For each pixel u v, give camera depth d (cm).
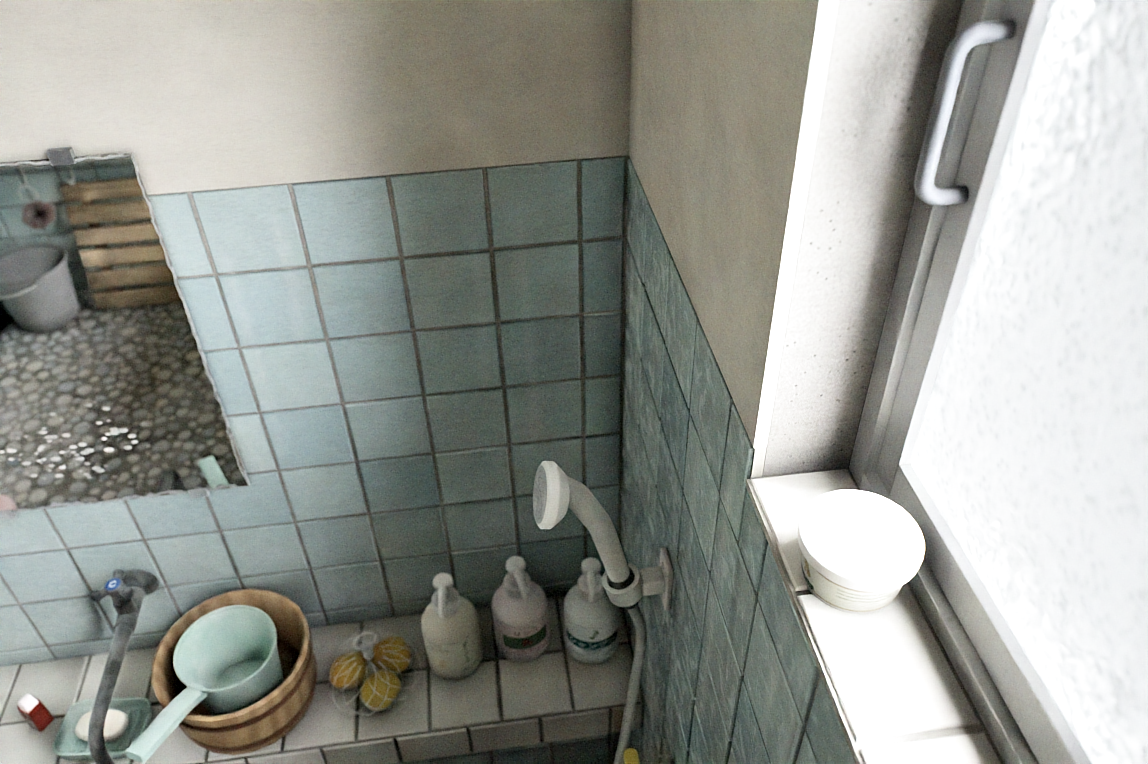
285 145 97.7
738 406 69.4
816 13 46.9
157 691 127.7
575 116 100.1
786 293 57.9
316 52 92.0
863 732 52.5
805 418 65.3
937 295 54.8
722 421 73.8
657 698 124.2
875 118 51.0
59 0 85.8
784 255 56.0
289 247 105.3
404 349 116.7
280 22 89.7
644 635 111.2
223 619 136.9
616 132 102.0
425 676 141.8
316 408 121.0
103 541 130.9
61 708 138.9
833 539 58.1
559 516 91.6
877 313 60.0
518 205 105.9
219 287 107.7
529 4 91.9
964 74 47.9
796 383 63.0
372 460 128.5
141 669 143.9
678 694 107.7
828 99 49.8
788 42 51.3
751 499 67.8
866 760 51.2
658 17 82.2
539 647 142.4
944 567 57.5
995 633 52.2
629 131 102.1
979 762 50.9
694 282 79.2
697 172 74.2
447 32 92.5
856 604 57.9
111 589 127.7
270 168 99.1
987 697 52.5
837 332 60.6
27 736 135.5
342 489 130.9
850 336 61.0
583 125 100.9
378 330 114.2
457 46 93.6
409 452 128.1
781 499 66.5
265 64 92.1
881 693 54.3
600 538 97.5
